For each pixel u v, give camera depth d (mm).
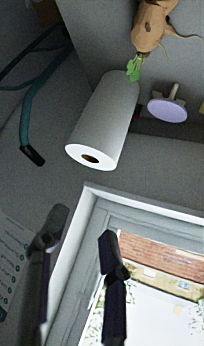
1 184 500
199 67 231
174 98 320
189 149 357
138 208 444
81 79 644
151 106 308
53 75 757
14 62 537
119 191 346
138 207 419
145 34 178
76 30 240
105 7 191
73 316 360
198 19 165
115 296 65
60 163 456
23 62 674
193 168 334
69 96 606
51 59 841
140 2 154
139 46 201
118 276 77
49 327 348
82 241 459
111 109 260
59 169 447
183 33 191
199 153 344
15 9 534
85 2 190
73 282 406
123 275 78
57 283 351
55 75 748
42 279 50
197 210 278
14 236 389
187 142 366
